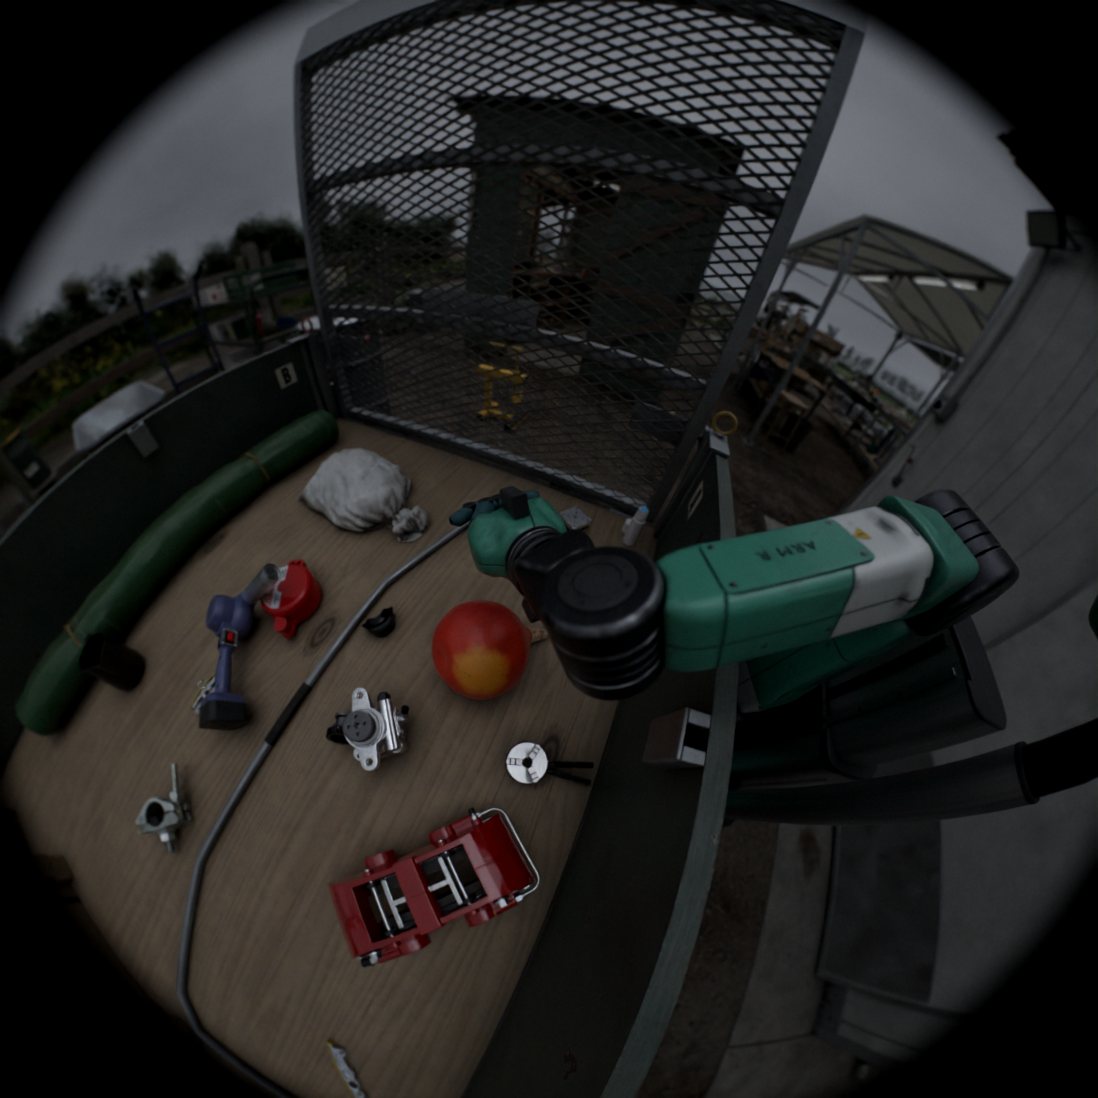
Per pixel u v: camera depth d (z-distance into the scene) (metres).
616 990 0.108
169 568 0.423
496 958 0.233
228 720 0.294
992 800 0.083
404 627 0.524
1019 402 0.468
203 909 0.143
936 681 0.188
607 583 0.156
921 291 1.815
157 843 0.166
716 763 0.198
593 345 0.543
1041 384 0.360
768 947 0.487
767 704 0.336
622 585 0.152
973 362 0.670
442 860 0.266
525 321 0.541
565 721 0.475
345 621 0.504
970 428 0.716
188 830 0.207
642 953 0.120
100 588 0.279
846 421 4.052
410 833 0.325
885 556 0.122
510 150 0.299
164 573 0.411
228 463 0.599
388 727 0.354
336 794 0.331
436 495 0.748
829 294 1.531
